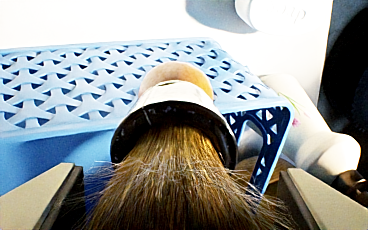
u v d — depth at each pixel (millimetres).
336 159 358
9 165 370
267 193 555
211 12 367
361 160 2145
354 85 1707
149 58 330
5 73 279
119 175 96
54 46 321
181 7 351
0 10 289
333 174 360
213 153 109
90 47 331
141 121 115
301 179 93
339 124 2212
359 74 1679
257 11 346
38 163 383
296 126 394
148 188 82
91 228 83
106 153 411
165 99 115
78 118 249
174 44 357
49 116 247
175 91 122
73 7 311
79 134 382
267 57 430
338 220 75
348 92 1752
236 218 80
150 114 115
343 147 360
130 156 109
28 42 313
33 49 312
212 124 116
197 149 105
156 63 324
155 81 142
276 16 366
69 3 308
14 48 309
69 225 86
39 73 286
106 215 82
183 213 76
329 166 359
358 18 1717
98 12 323
